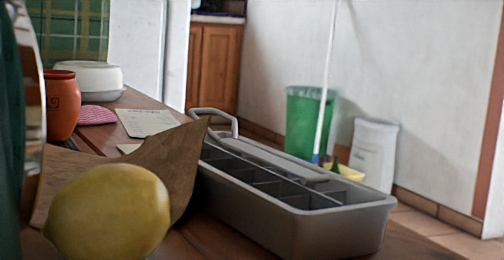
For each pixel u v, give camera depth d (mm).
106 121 742
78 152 587
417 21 3440
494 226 3108
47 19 946
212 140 573
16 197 324
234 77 5289
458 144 3203
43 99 309
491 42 3006
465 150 3163
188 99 5122
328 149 4202
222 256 393
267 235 402
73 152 586
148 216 337
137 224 334
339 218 388
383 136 3428
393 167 3530
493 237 3122
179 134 496
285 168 434
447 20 3248
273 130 4834
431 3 3344
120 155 614
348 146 4009
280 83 4727
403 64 3545
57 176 517
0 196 302
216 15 5051
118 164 356
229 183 427
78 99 625
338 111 4094
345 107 4027
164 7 1349
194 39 5031
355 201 440
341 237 394
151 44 1341
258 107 5035
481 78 3064
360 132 3501
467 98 3144
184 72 1390
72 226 332
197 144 473
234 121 526
